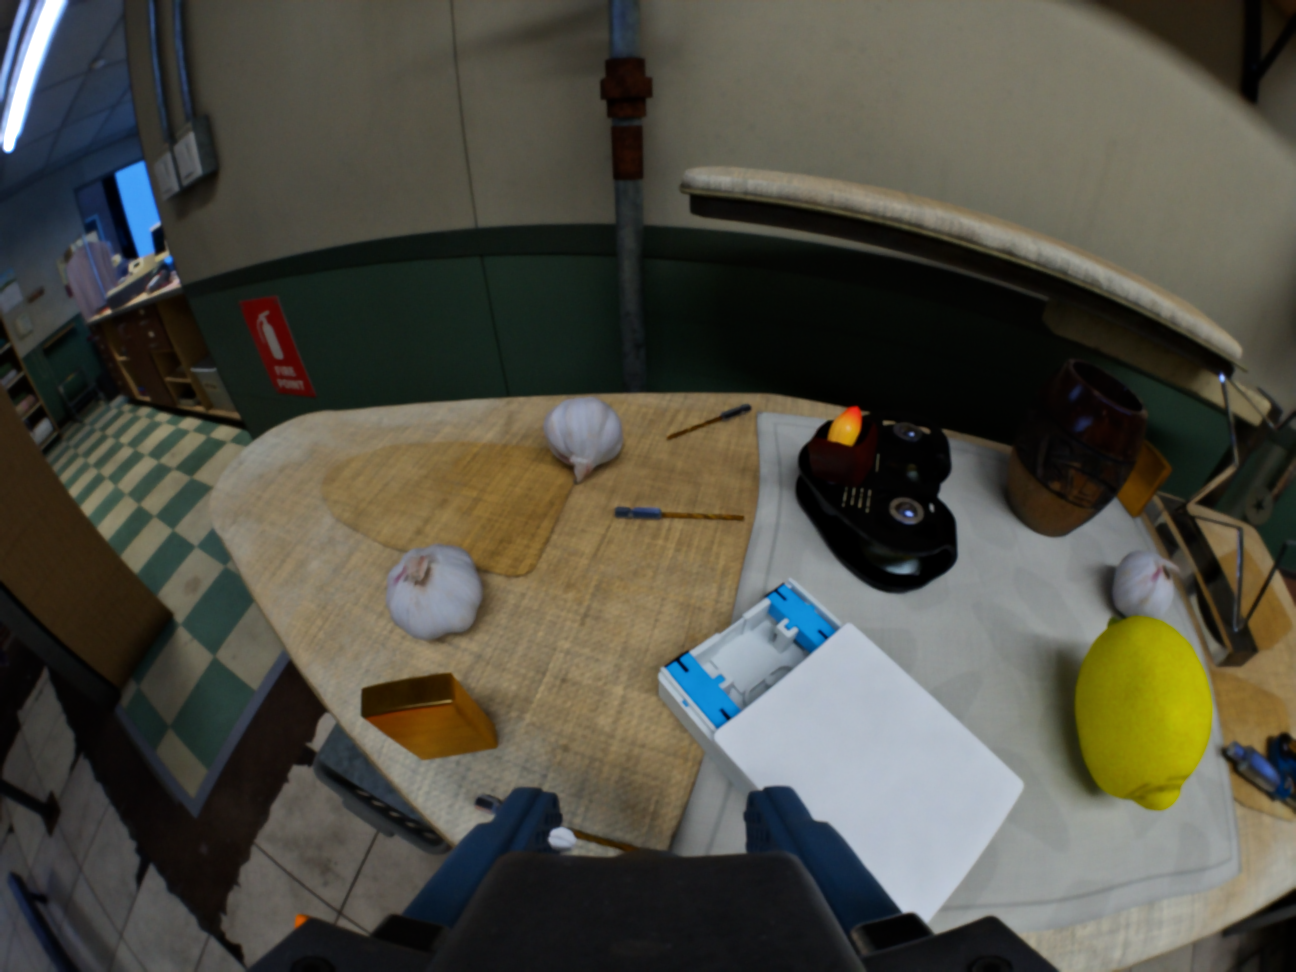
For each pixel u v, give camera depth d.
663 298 0.492
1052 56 0.188
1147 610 0.182
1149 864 0.098
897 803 0.138
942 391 0.460
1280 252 0.146
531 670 0.211
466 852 0.062
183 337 1.775
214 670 1.060
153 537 1.460
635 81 0.289
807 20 0.255
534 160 0.412
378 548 0.264
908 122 0.293
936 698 0.190
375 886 0.723
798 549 0.260
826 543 0.263
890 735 0.158
